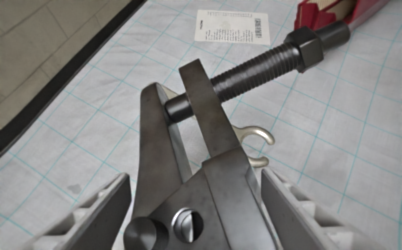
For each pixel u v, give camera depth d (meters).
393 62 0.330
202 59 0.336
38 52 1.068
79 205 0.068
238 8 0.379
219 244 0.082
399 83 0.315
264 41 0.348
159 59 0.337
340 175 0.264
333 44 0.129
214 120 0.113
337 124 0.291
